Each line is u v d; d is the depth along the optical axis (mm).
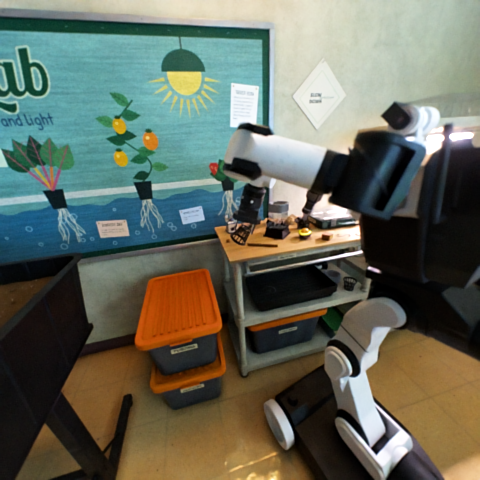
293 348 1422
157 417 1182
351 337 752
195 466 986
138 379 1392
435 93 1438
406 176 374
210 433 1098
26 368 550
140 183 1212
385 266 541
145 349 906
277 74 1171
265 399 1230
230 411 1185
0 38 871
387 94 1362
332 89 1266
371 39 1213
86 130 1058
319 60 1193
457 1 1241
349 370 748
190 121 1149
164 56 1016
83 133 1060
